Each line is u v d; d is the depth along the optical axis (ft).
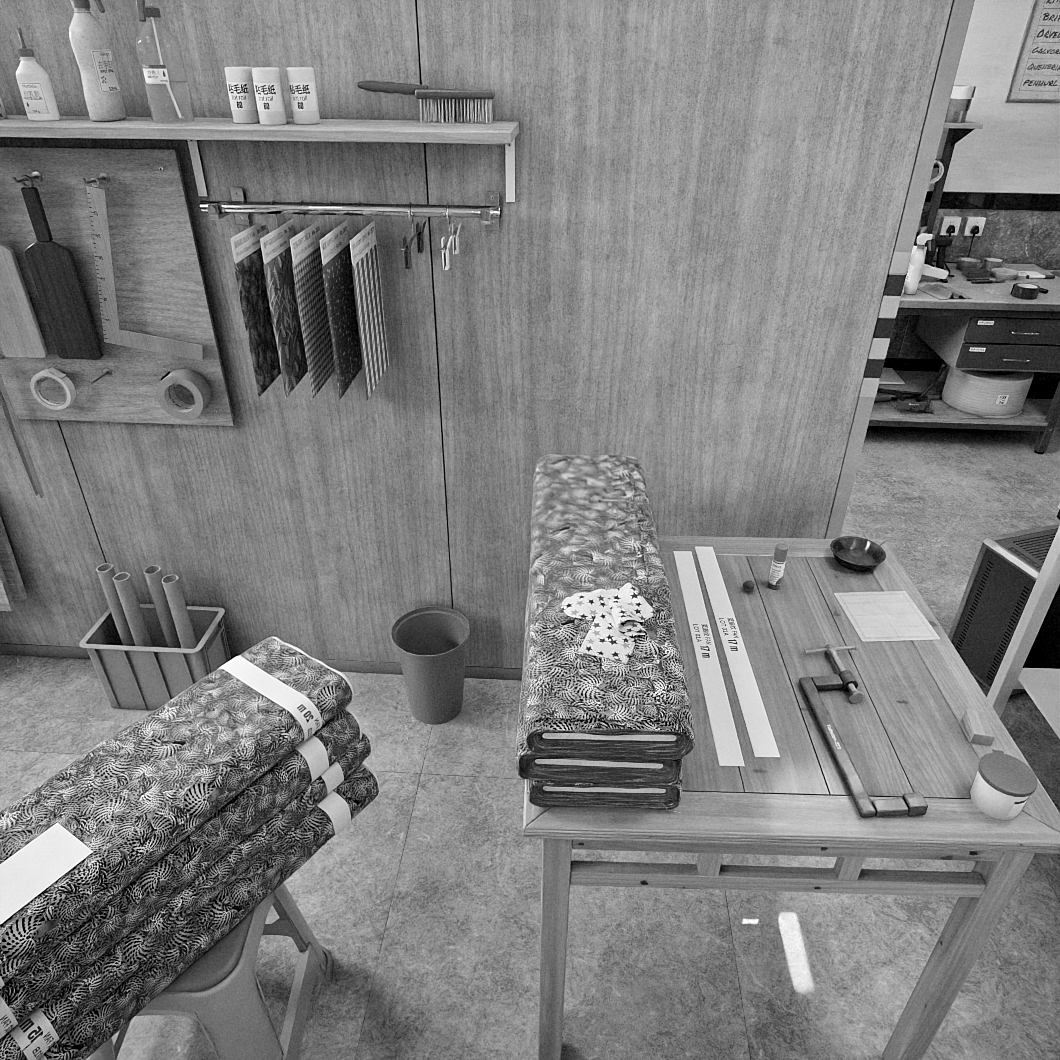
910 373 14.362
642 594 4.199
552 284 6.104
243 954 4.380
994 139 12.661
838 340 6.192
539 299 6.172
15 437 6.858
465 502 7.195
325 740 4.687
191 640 7.622
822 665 4.773
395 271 6.129
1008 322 11.844
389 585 7.755
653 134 5.511
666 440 6.740
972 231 13.151
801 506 6.995
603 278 6.055
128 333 6.269
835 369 6.317
